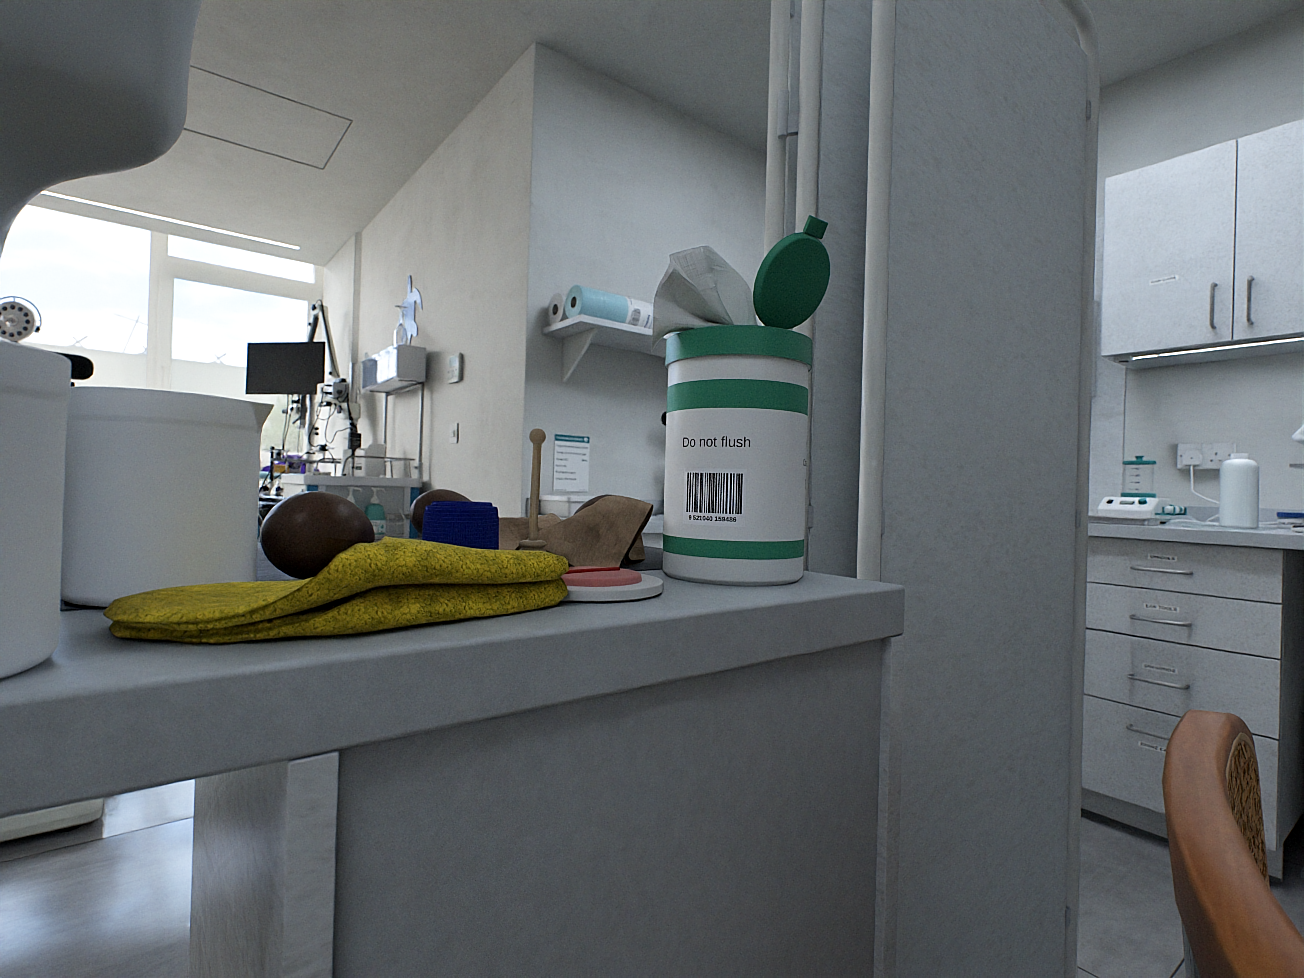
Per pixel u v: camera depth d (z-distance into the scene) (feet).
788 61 2.473
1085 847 6.028
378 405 12.406
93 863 5.341
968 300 2.448
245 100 9.036
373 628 0.962
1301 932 4.915
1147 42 7.389
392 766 0.919
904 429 2.197
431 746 0.952
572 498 7.138
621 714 1.159
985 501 2.551
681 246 9.074
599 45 7.706
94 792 0.703
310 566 1.364
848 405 2.469
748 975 1.367
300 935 0.827
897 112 2.146
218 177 11.414
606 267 8.320
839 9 2.418
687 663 1.217
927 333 2.277
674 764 1.235
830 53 2.395
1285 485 6.806
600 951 1.138
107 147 1.086
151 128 1.112
